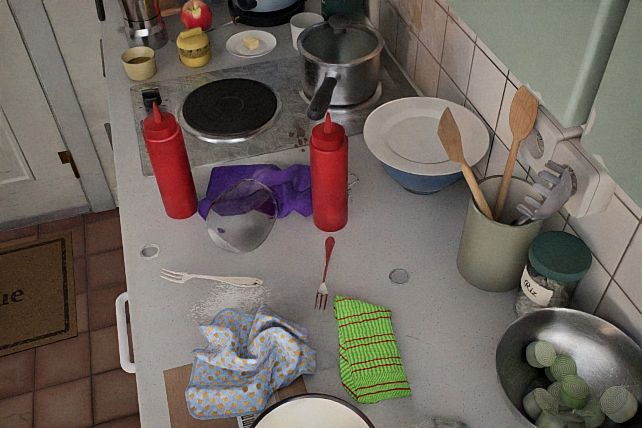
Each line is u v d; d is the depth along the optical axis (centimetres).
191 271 91.4
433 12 108.1
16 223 221.4
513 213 88.0
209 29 141.2
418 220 97.5
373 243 94.4
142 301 87.8
